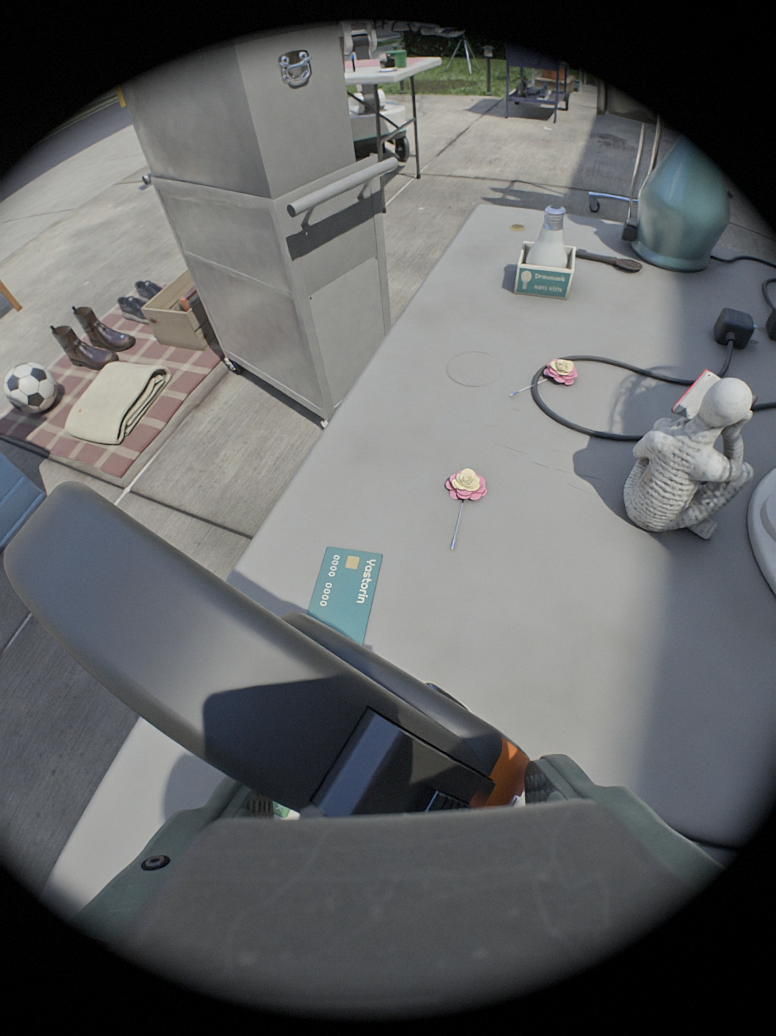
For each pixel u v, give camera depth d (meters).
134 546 0.085
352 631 0.359
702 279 0.582
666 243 0.571
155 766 0.318
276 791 0.077
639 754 0.285
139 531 0.089
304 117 0.808
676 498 0.330
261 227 0.971
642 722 0.296
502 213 0.744
